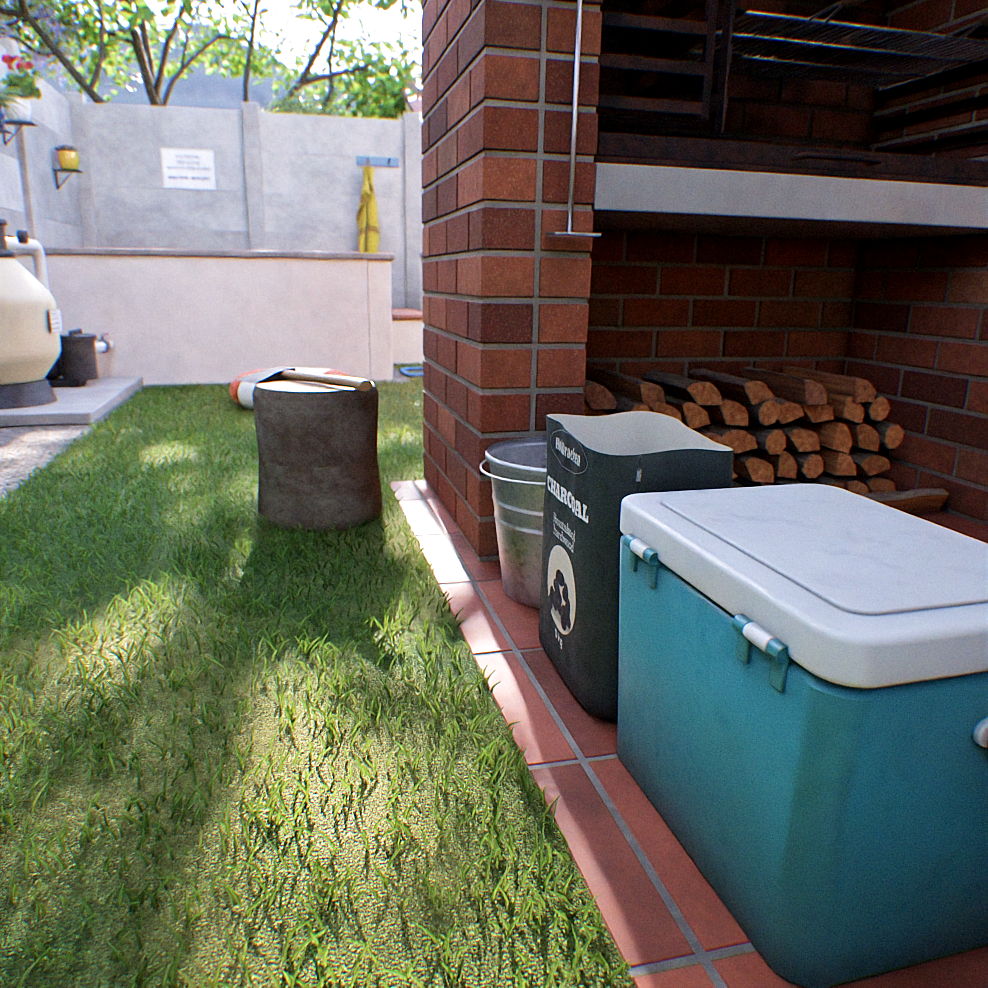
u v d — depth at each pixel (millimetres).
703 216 1588
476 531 1621
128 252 3957
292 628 1304
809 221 1651
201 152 6294
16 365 3029
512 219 1456
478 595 1452
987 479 1903
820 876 608
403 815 842
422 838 818
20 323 2994
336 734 979
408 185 6709
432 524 1867
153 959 664
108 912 712
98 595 1422
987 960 672
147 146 6197
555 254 1497
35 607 1365
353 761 947
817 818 596
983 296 1886
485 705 1078
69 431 2902
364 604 1405
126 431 2917
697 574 727
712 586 702
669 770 821
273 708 1061
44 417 2988
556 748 979
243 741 983
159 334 4111
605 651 1008
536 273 1497
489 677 1121
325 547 1698
